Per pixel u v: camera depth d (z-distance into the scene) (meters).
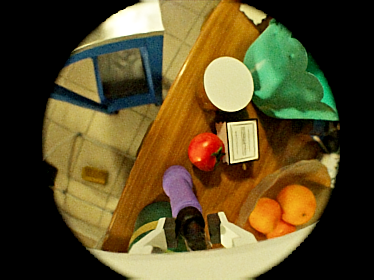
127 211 0.205
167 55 1.018
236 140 0.189
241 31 0.220
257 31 0.227
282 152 0.263
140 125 1.027
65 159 0.915
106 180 1.003
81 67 0.879
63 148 0.905
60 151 0.901
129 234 0.209
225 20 0.211
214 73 0.167
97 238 0.920
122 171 1.026
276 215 0.197
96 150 0.968
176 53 1.033
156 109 1.041
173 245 0.092
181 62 1.048
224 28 0.212
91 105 0.578
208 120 0.221
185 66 0.205
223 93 0.172
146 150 0.203
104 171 0.945
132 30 0.213
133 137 1.022
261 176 0.256
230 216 0.249
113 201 1.029
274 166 0.262
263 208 0.206
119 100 0.778
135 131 1.022
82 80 0.894
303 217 0.190
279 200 0.226
